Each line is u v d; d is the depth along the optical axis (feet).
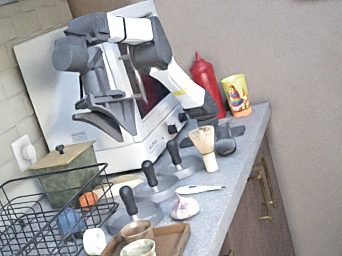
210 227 3.290
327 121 5.674
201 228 3.315
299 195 6.062
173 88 4.592
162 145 5.055
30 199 4.720
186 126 5.843
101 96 3.534
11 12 4.980
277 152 5.969
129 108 3.562
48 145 4.964
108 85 3.562
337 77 5.481
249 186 4.748
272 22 5.500
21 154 4.673
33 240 2.872
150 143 4.801
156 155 4.873
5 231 4.087
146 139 4.743
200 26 5.749
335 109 5.603
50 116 4.846
